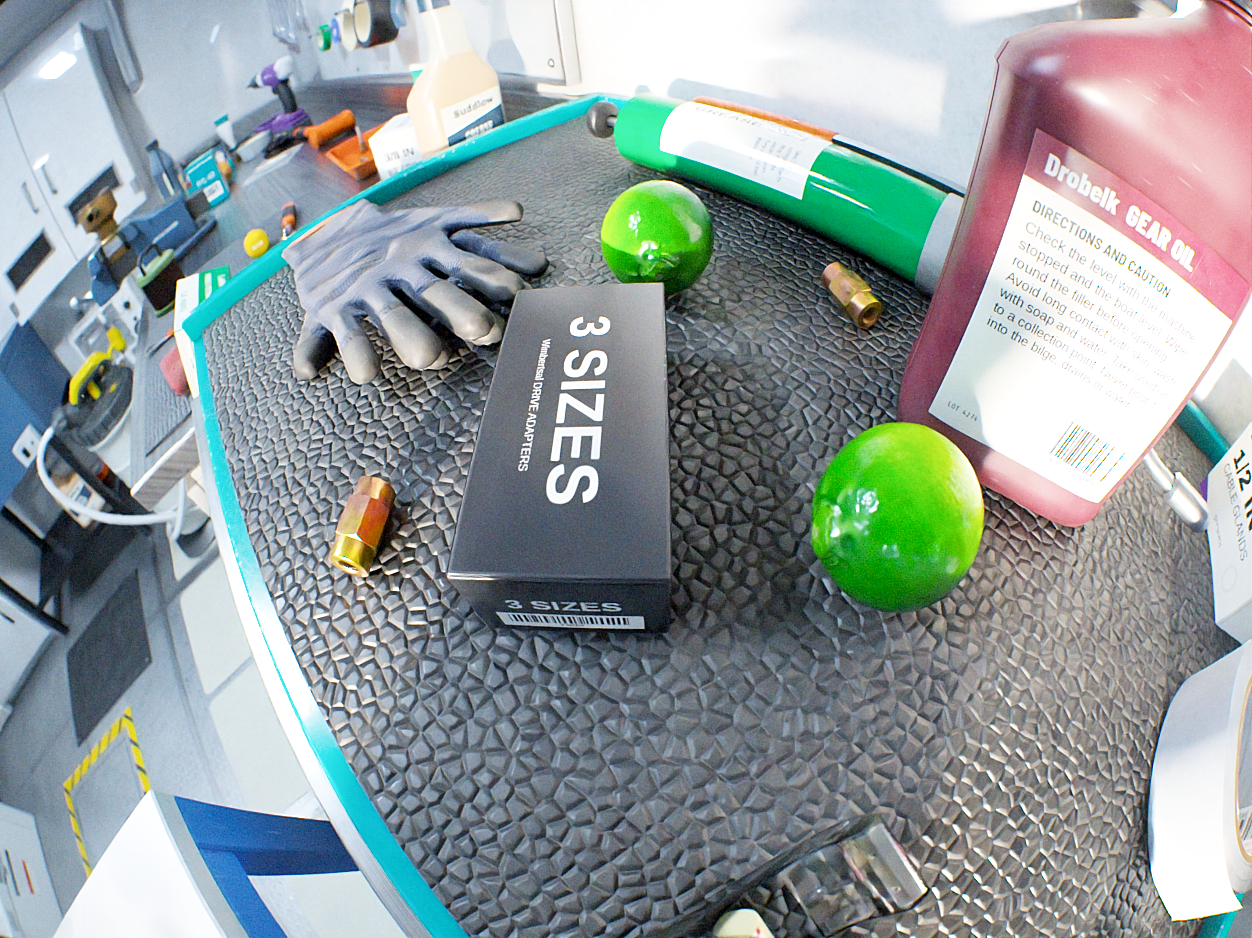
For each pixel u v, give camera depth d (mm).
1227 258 51
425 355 215
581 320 184
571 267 274
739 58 317
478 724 147
